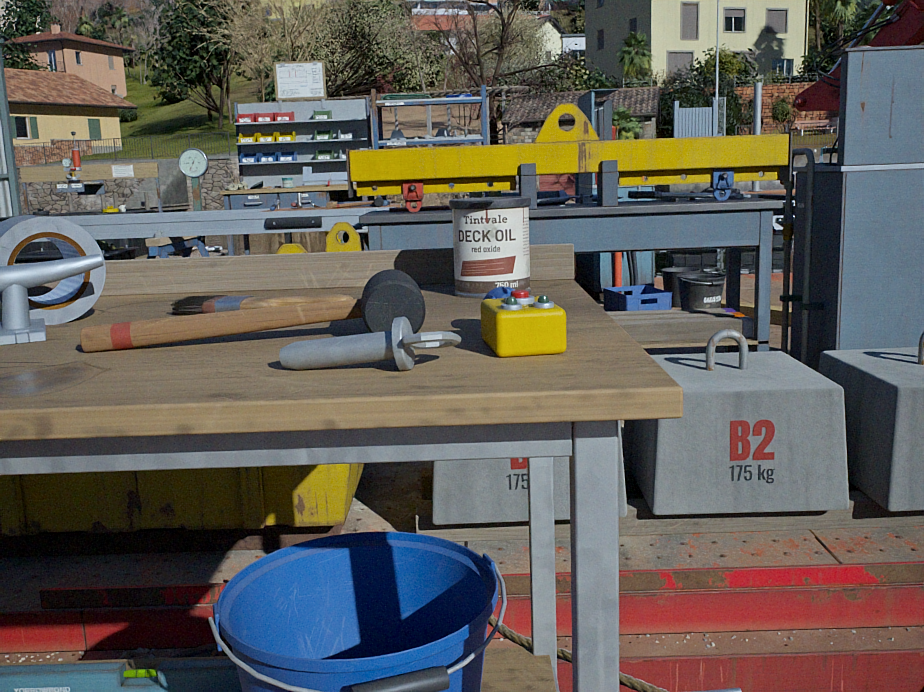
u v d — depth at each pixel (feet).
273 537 7.681
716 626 6.704
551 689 4.038
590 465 2.280
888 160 10.914
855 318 11.275
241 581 3.309
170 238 18.461
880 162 10.919
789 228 12.248
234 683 4.019
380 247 11.396
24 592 7.075
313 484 7.262
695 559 7.207
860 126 10.843
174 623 6.740
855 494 7.792
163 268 4.190
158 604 6.755
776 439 7.364
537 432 2.275
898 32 21.684
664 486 7.437
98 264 3.238
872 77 10.737
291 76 27.122
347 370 2.420
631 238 11.352
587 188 21.355
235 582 3.271
